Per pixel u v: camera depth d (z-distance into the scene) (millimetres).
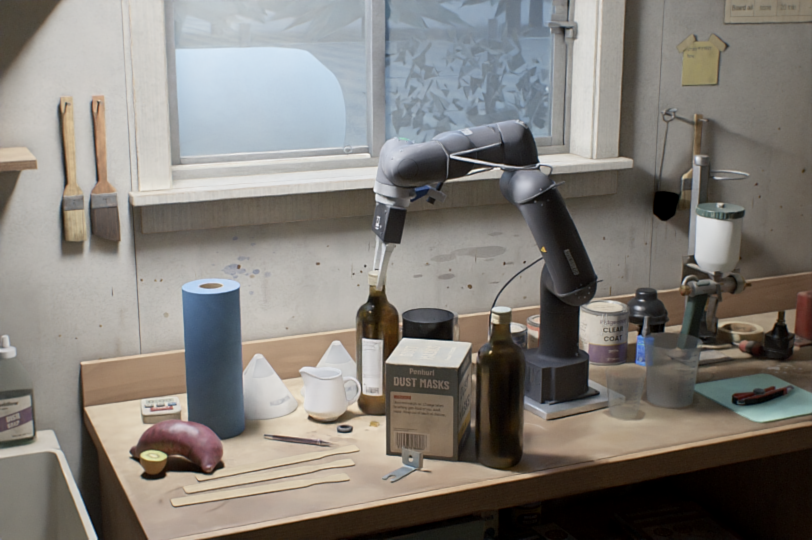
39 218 2266
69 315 2330
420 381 2085
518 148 2245
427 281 2630
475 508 2015
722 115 2849
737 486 2737
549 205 2181
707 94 2818
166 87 2306
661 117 2780
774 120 2915
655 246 2857
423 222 2594
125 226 2335
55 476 2256
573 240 2208
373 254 2563
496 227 2670
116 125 2284
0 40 2167
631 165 2723
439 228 2613
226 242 2425
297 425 2273
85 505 2431
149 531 1845
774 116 2912
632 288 2858
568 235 2202
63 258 2301
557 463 2101
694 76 2790
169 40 2410
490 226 2663
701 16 2762
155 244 2367
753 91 2869
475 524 2058
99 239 2320
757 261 2993
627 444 2185
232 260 2439
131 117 2292
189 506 1931
